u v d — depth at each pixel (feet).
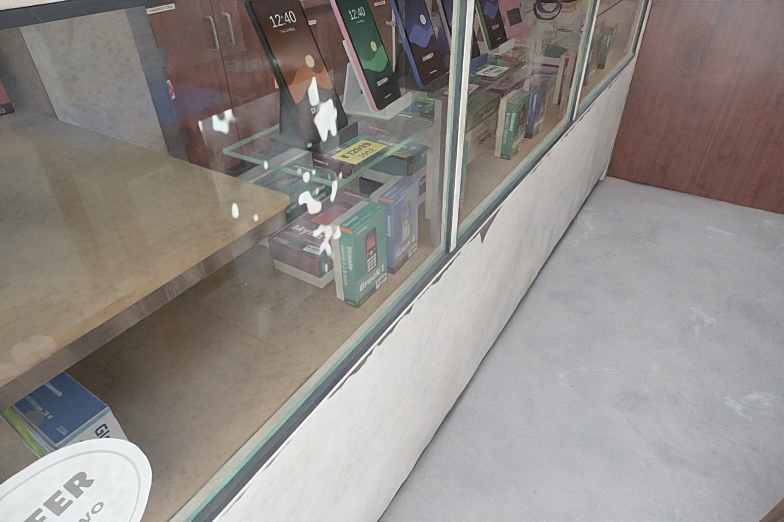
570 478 3.107
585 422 3.438
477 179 2.487
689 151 5.808
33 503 0.946
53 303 1.027
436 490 3.059
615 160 6.321
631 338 4.088
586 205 5.879
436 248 2.305
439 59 1.766
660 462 3.185
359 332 1.898
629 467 3.160
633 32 5.086
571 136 3.928
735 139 5.498
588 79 3.960
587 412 3.505
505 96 2.459
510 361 3.906
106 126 2.018
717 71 5.273
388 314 2.059
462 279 2.680
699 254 5.032
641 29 5.325
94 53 1.894
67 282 1.085
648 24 5.393
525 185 3.192
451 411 3.532
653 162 6.085
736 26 4.999
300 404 1.691
